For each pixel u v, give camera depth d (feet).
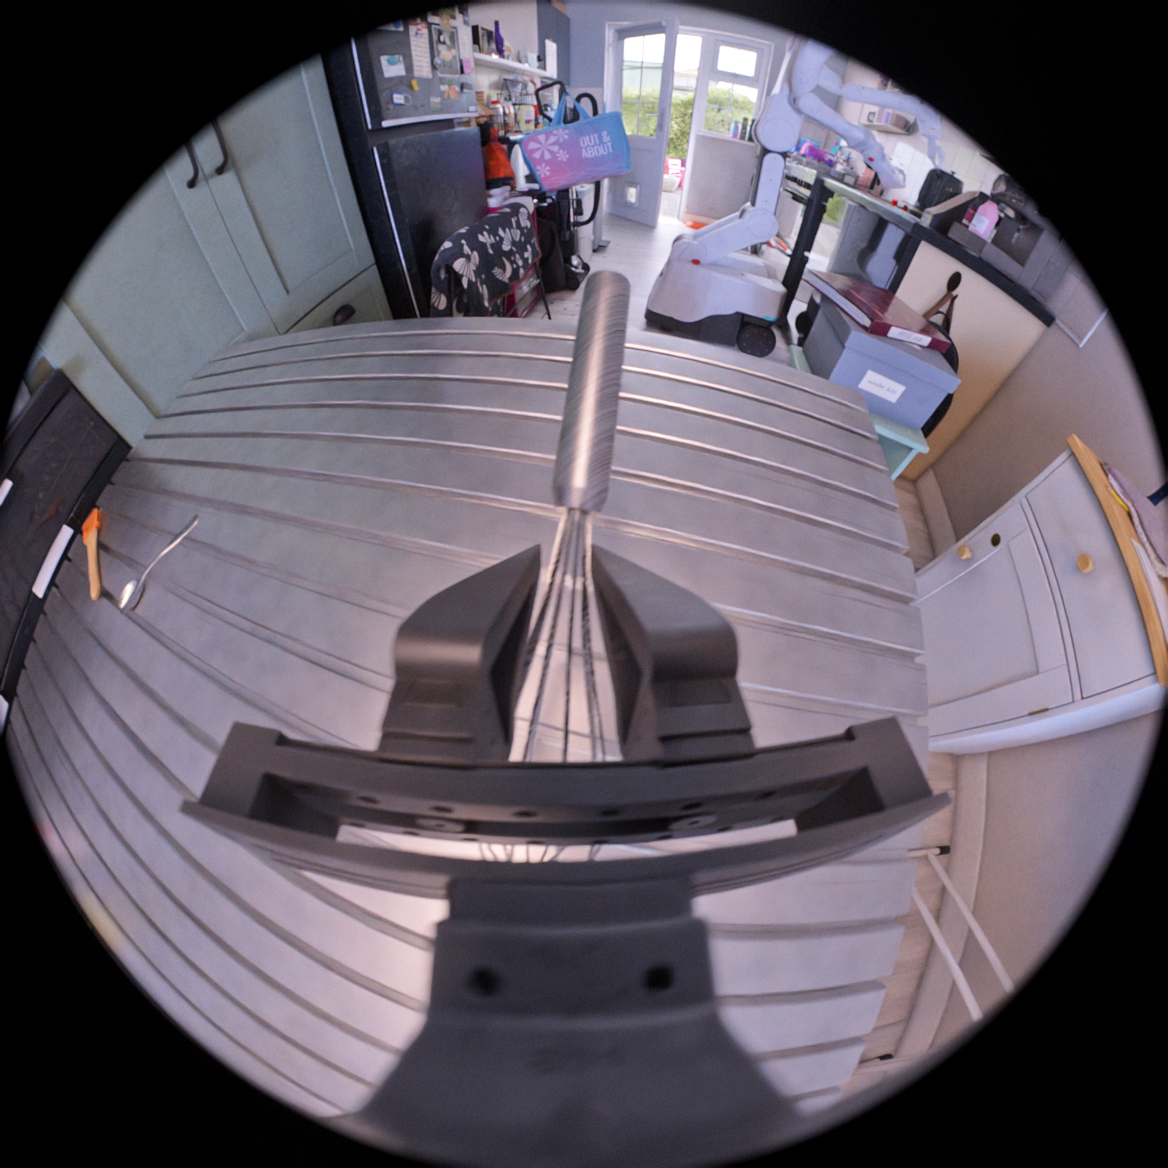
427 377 1.111
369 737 0.638
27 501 0.621
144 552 0.824
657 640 0.242
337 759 0.194
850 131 1.789
